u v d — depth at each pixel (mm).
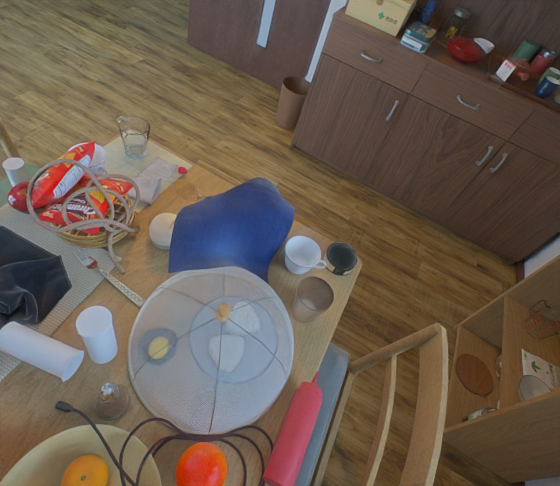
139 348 643
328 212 2070
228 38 2717
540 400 1022
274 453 617
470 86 1640
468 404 1460
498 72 1676
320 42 2280
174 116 2300
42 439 587
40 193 726
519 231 1950
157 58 2685
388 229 2095
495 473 1377
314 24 2369
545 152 1661
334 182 2250
